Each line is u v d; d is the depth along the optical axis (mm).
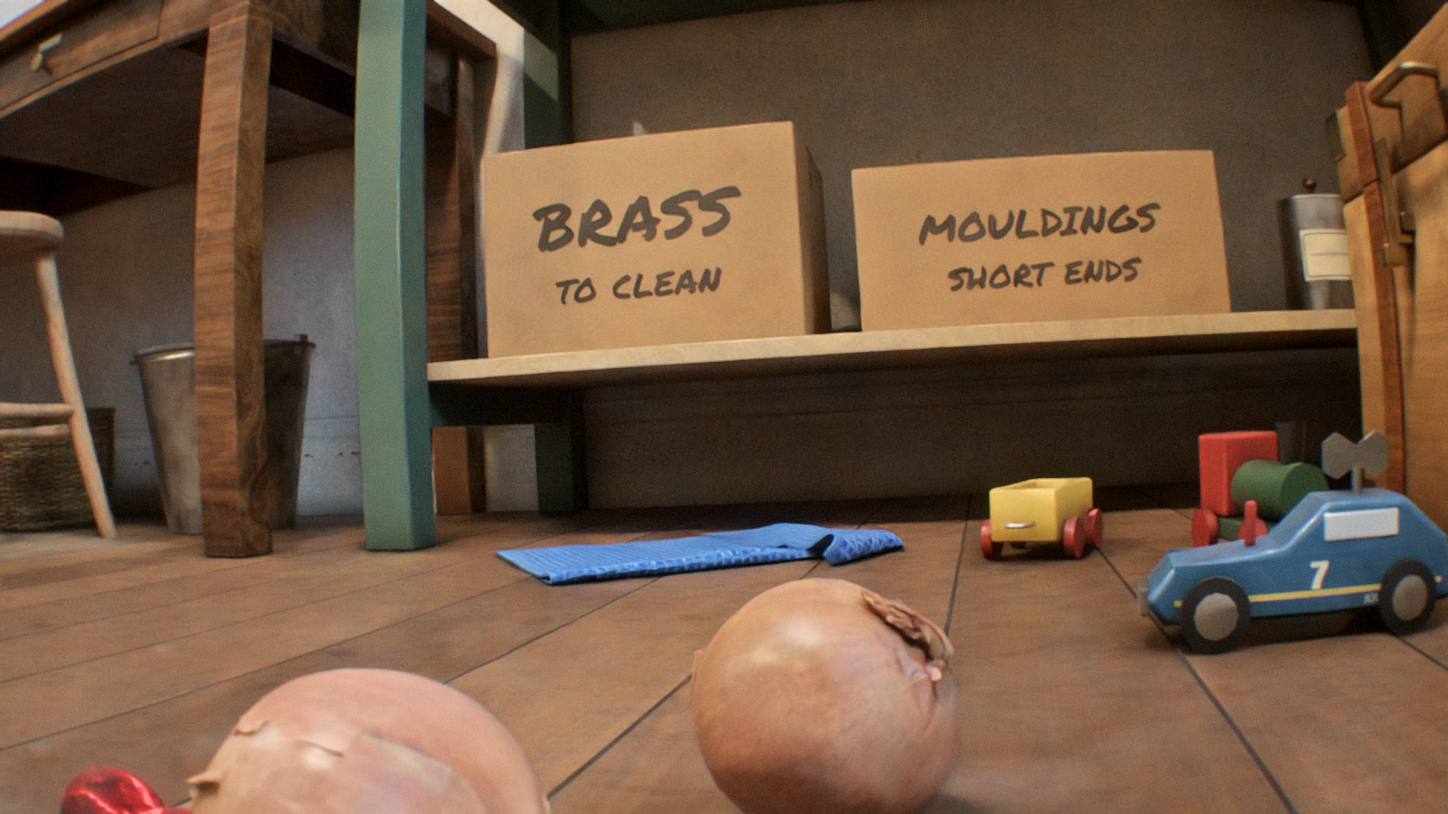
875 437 1637
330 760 168
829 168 1670
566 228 1263
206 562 1099
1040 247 1148
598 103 1752
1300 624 506
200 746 398
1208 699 400
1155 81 1553
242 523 1136
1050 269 1145
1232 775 307
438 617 729
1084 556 849
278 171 1893
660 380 1561
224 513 1140
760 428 1678
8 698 439
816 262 1362
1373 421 821
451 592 849
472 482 1710
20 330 2069
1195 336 1079
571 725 444
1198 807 286
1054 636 558
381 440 1181
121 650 593
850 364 1376
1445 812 221
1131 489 1470
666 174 1241
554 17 1667
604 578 888
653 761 389
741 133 1224
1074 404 1573
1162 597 490
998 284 1160
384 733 176
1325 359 1496
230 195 1138
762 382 1695
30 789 310
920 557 923
